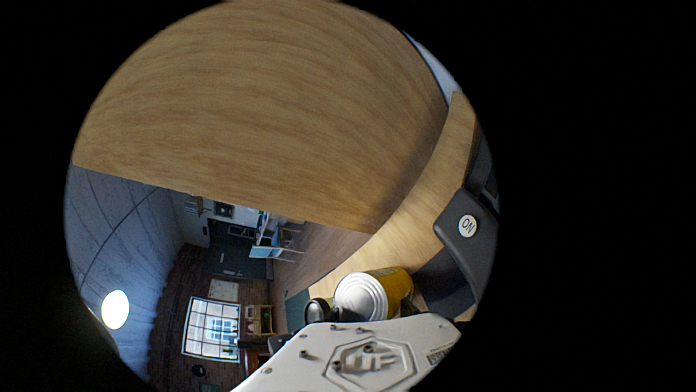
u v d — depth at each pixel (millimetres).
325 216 187
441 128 76
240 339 1878
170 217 2424
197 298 2426
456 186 55
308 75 71
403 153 121
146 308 1171
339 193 162
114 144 59
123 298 386
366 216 199
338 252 1328
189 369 812
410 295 83
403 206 140
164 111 69
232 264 3100
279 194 155
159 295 1718
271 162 128
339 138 114
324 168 137
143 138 77
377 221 214
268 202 161
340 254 1288
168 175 116
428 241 91
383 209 193
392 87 64
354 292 104
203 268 2645
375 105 85
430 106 60
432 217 91
